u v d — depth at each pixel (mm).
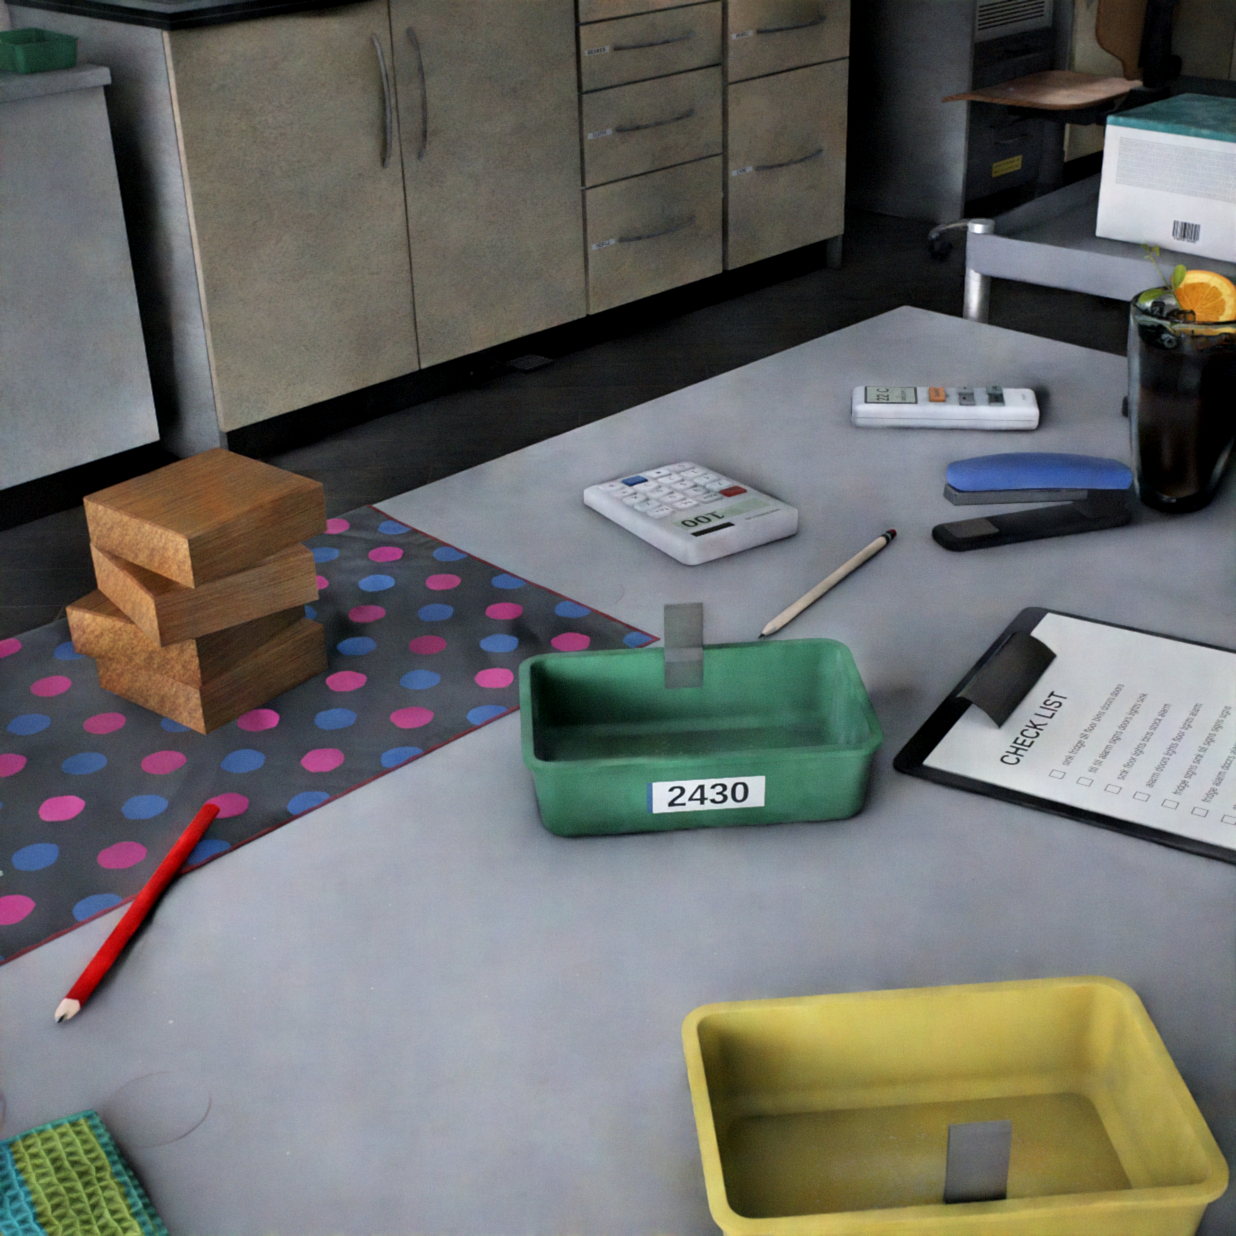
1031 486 1221
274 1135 736
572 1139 729
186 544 975
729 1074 729
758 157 4311
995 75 4984
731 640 1120
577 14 3766
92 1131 729
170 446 3630
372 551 1257
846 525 1275
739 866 899
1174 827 910
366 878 899
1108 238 1760
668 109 4040
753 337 4212
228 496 1024
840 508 1302
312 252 3465
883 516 1287
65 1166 710
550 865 905
